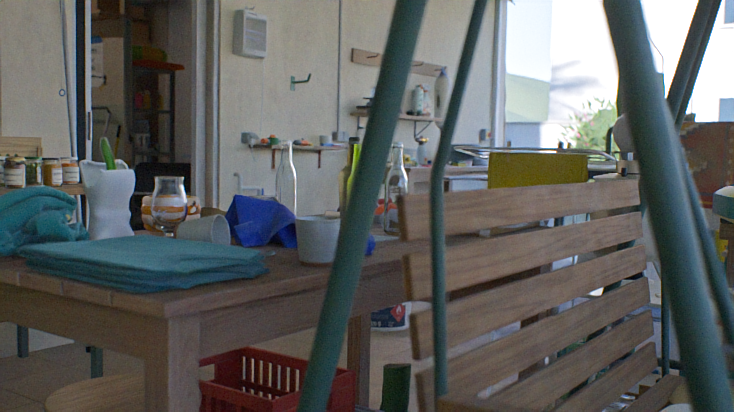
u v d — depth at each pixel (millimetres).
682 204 704
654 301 1960
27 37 3432
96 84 6359
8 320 1425
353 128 5452
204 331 1213
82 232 1574
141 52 6385
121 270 1165
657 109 709
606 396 1525
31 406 2811
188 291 1173
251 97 4604
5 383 3070
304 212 5073
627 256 1713
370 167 898
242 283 1251
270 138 4610
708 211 4712
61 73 3579
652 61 715
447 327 1054
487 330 1147
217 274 1287
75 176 3099
